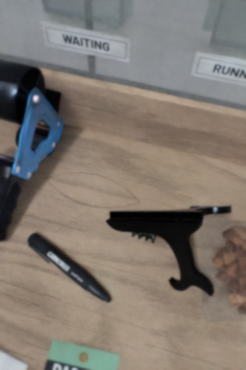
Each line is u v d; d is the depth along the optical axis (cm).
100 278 40.2
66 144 51.2
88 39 39.7
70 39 40.5
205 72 39.1
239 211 45.6
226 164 49.9
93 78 45.5
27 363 35.1
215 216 45.1
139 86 44.4
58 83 45.7
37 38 42.1
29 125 39.2
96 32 38.6
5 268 40.5
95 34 38.8
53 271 40.5
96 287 38.2
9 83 35.4
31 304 38.4
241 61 36.6
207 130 45.5
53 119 45.6
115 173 48.5
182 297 39.2
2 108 36.6
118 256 41.7
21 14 39.7
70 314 37.9
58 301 38.6
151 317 37.9
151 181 47.9
